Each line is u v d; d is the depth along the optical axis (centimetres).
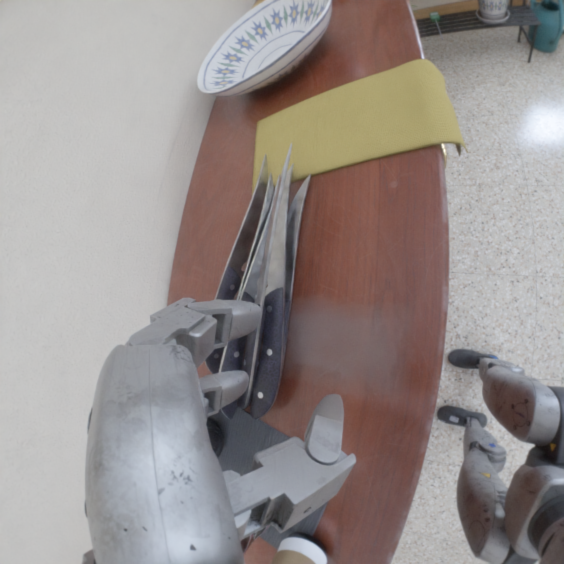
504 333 77.9
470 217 90.0
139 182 39.6
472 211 89.7
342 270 28.0
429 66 24.5
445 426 83.3
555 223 70.7
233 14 51.2
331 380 26.7
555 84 68.4
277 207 24.4
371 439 23.3
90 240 33.1
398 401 22.7
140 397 6.1
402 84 26.3
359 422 24.3
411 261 24.2
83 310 32.6
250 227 33.8
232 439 32.1
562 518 13.3
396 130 26.3
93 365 33.8
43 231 26.6
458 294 89.5
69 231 30.0
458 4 88.7
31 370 25.1
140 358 7.4
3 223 21.5
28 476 21.6
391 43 28.2
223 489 5.5
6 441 20.2
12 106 19.1
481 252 86.4
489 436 56.1
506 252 81.0
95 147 31.5
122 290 38.6
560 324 66.4
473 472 38.9
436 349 21.7
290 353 29.8
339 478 8.3
